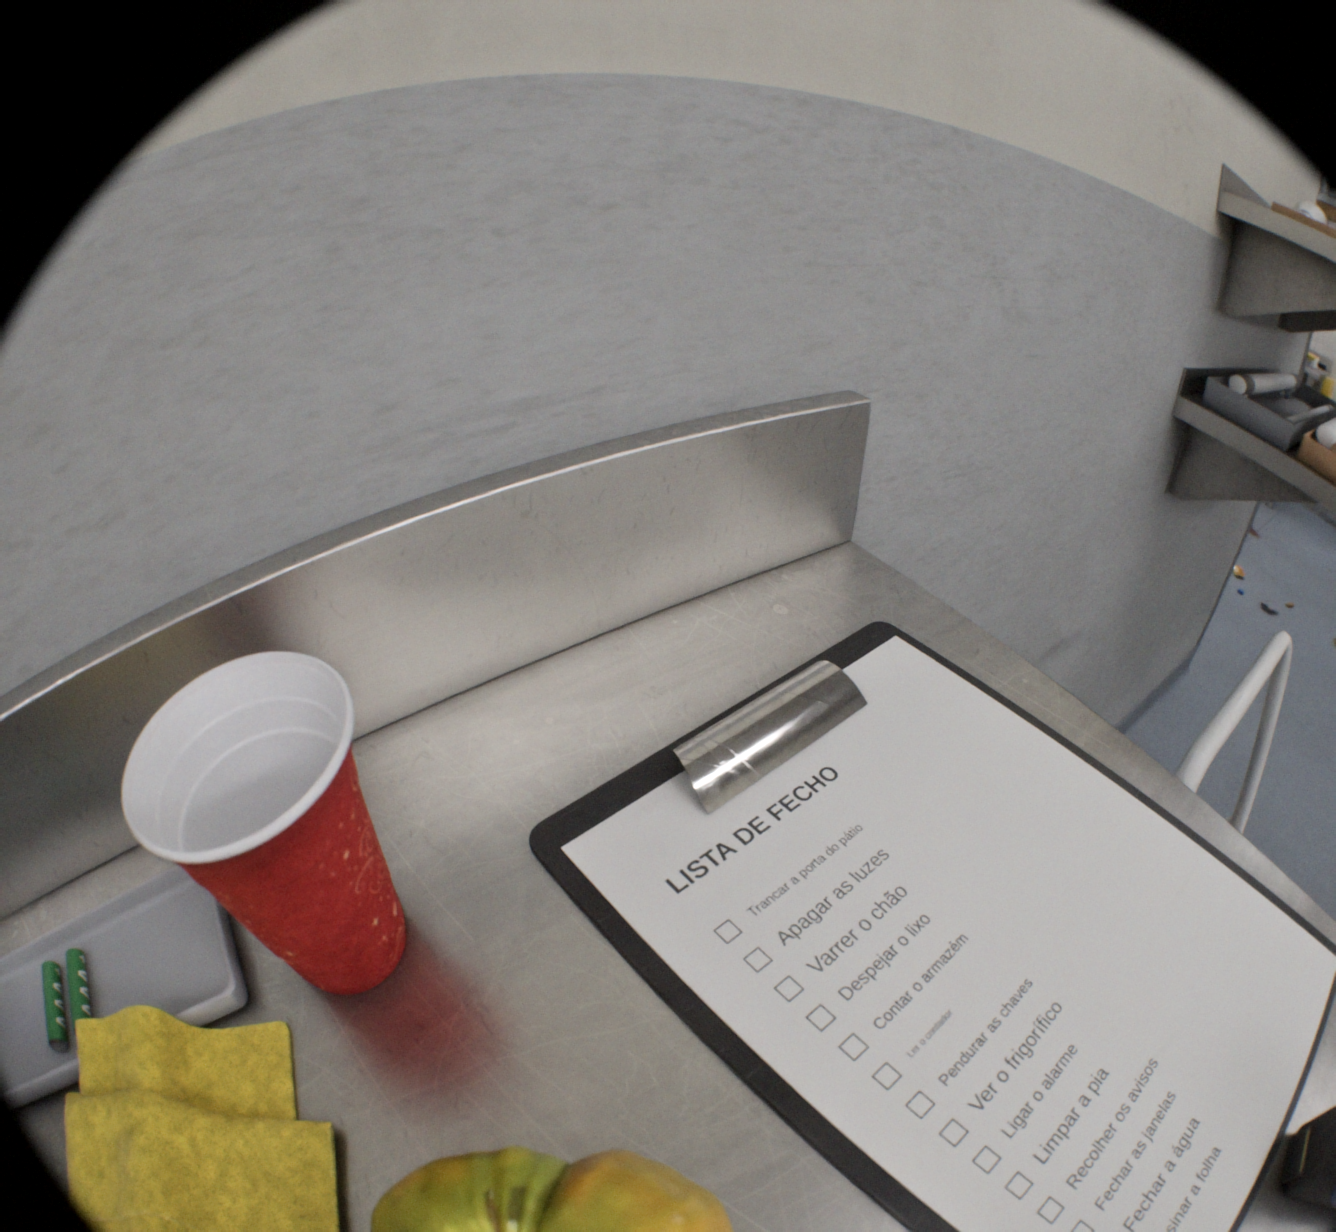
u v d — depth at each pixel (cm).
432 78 17.4
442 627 31.6
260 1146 17.3
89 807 23.3
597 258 27.1
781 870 27.4
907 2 23.6
